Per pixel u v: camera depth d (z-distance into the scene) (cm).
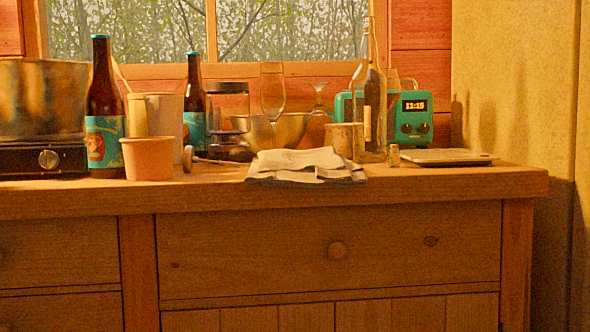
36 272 92.5
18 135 106.5
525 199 99.5
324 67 153.1
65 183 93.4
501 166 102.1
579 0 94.7
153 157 93.1
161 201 90.2
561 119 99.7
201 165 117.2
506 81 119.7
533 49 108.3
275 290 97.0
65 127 110.5
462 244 99.4
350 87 144.1
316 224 96.3
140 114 132.1
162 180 94.2
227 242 95.1
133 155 92.9
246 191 91.4
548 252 105.5
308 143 152.4
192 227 94.2
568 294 101.1
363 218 97.0
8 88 103.7
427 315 100.3
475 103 135.7
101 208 89.4
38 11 144.1
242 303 96.9
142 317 95.2
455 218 98.7
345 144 118.0
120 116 97.7
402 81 144.3
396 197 94.1
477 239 99.6
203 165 117.1
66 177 100.7
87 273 93.4
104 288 94.2
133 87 146.1
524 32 111.5
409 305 99.8
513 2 115.5
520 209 99.7
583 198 94.1
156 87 146.7
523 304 102.0
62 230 92.1
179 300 95.7
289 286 97.1
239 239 95.3
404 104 141.0
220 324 98.2
